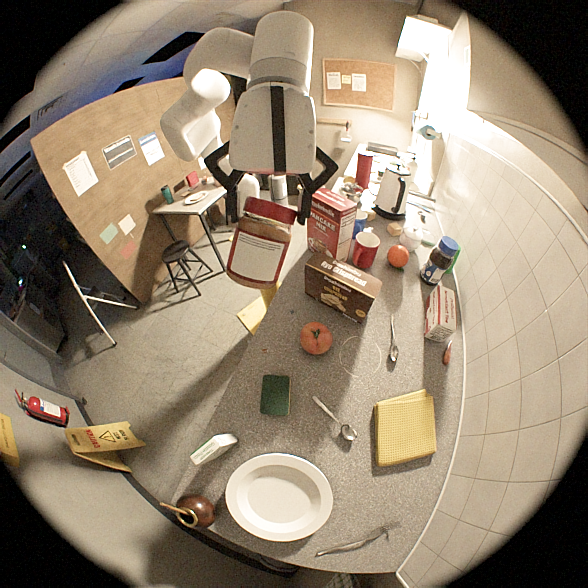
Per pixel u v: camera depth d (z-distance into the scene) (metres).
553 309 0.109
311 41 0.098
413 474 0.244
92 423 0.937
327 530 0.194
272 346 0.476
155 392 1.204
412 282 0.552
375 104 1.298
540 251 0.149
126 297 1.844
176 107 0.257
